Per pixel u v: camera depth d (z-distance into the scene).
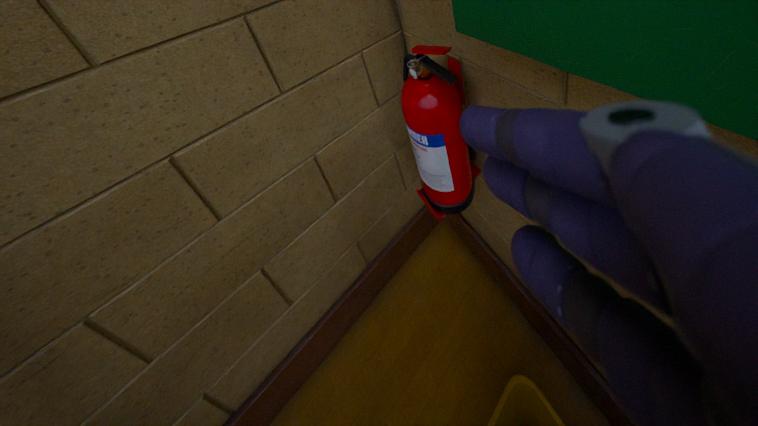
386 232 0.911
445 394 0.704
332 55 0.649
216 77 0.501
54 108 0.379
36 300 0.404
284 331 0.713
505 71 0.475
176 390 0.562
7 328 0.391
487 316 0.818
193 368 0.576
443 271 0.939
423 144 0.535
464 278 0.910
